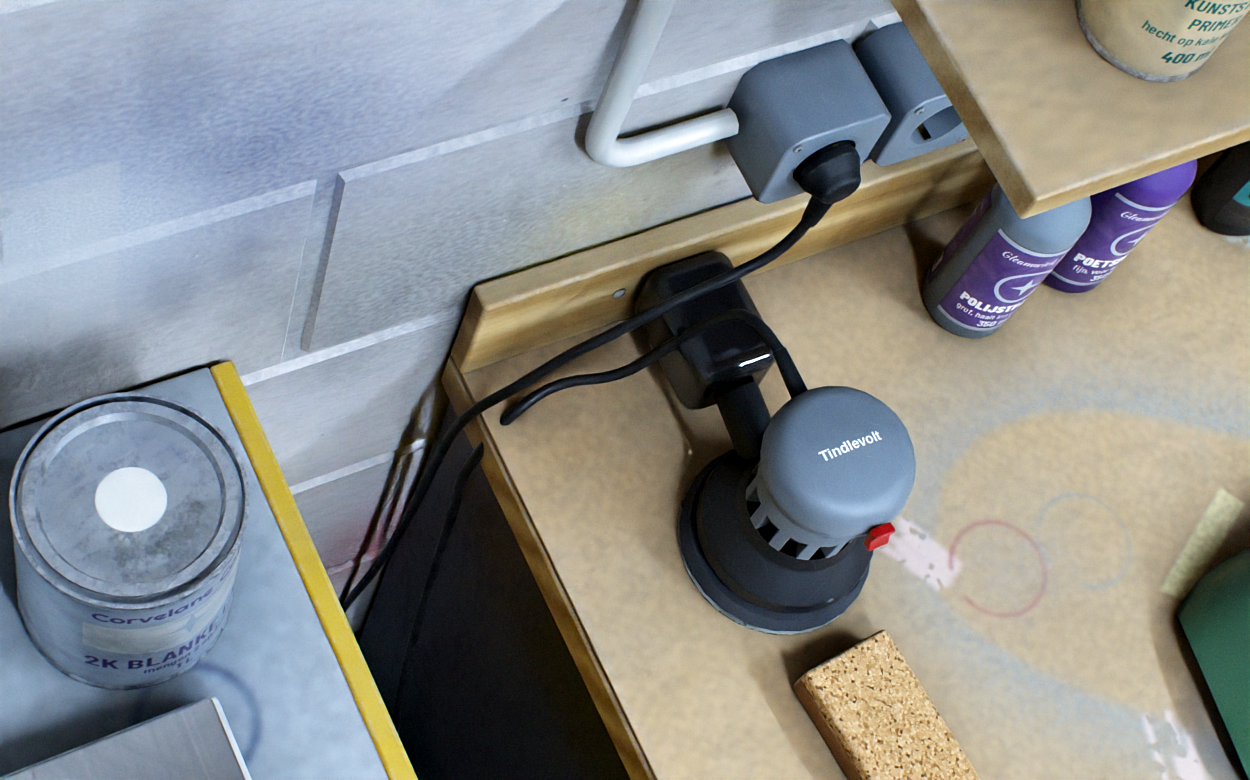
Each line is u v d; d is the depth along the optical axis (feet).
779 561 3.910
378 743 3.407
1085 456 4.395
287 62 2.866
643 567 4.025
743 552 3.929
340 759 3.379
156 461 3.095
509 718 4.698
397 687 5.345
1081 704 4.132
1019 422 4.391
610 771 4.175
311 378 3.943
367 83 3.022
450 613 4.859
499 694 4.709
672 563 4.044
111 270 3.174
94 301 3.242
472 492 4.407
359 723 3.413
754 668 3.990
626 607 3.979
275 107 2.962
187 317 3.448
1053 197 2.767
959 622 4.145
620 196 3.836
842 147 3.615
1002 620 4.171
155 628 3.091
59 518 3.023
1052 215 4.035
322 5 2.775
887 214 4.421
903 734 3.903
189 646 3.266
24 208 2.893
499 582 4.439
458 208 3.556
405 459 4.632
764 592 3.937
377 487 4.720
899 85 3.658
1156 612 4.270
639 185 3.830
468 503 4.458
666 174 3.841
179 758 3.207
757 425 4.012
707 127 3.606
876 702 3.918
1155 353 4.560
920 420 4.331
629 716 3.883
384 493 4.782
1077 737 4.098
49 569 2.989
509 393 4.022
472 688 4.894
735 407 4.018
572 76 3.307
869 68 3.711
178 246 3.204
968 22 2.850
